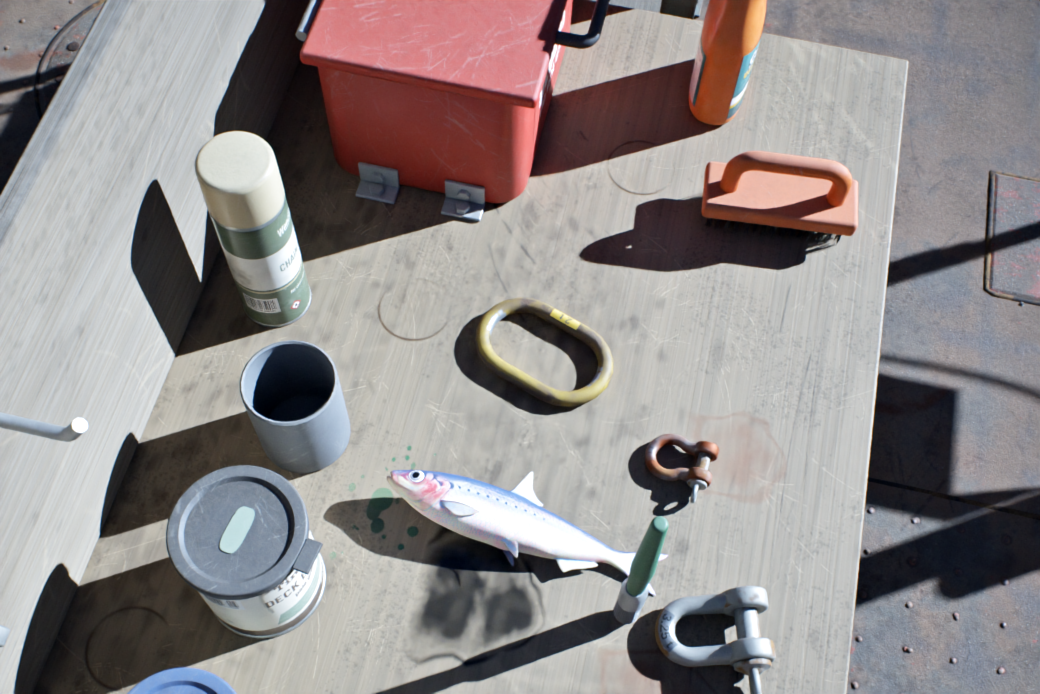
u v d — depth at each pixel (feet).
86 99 2.511
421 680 2.931
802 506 3.184
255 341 3.361
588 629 3.006
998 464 6.419
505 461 3.215
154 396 3.236
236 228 2.945
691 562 3.099
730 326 3.440
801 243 3.585
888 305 6.871
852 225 3.464
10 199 2.359
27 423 2.351
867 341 3.432
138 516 3.105
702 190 3.665
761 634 3.016
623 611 2.896
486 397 3.304
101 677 2.907
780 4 7.960
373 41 3.171
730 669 2.971
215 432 3.225
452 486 3.048
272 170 2.849
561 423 3.274
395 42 3.172
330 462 3.172
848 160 3.741
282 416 3.233
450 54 3.159
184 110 3.025
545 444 3.243
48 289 2.525
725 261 3.545
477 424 3.264
